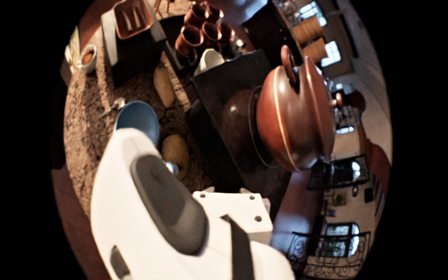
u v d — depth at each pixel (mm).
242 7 2537
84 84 201
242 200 115
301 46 1890
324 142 174
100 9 645
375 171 1485
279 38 1985
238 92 293
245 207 104
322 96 174
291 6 1445
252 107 316
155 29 266
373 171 1583
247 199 117
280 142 234
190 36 383
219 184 413
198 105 296
